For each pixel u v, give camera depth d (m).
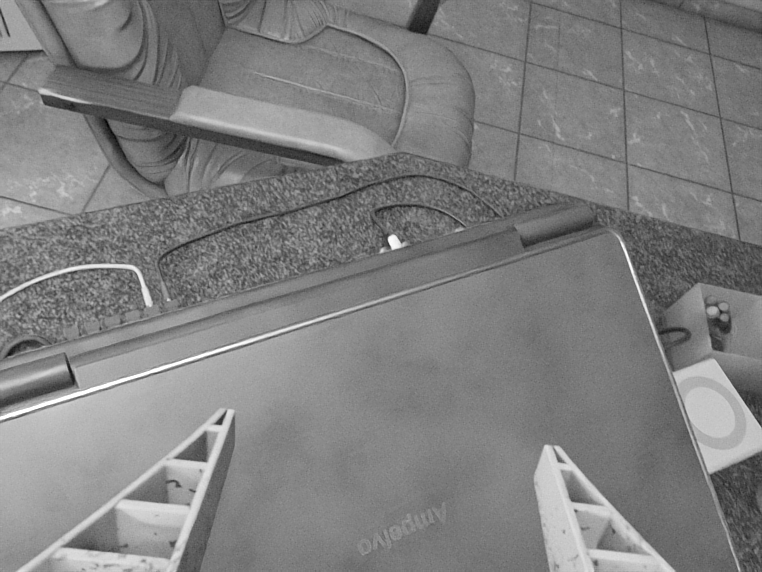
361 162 0.722
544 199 0.744
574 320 0.404
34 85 1.638
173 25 1.023
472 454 0.366
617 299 0.418
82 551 0.127
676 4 2.394
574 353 0.400
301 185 0.688
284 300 0.348
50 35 0.841
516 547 0.365
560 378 0.393
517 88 1.989
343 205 0.685
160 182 1.090
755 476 0.607
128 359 0.316
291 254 0.640
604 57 2.158
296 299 0.350
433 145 1.144
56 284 0.577
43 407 0.299
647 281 0.708
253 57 1.187
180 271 0.607
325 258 0.645
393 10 2.078
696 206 1.861
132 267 0.567
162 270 0.604
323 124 0.856
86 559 0.126
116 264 0.583
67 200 1.479
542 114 1.946
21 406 0.305
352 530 0.336
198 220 0.641
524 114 1.931
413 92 1.207
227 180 1.041
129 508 0.138
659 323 0.681
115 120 0.864
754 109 2.163
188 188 1.064
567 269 0.409
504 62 2.044
